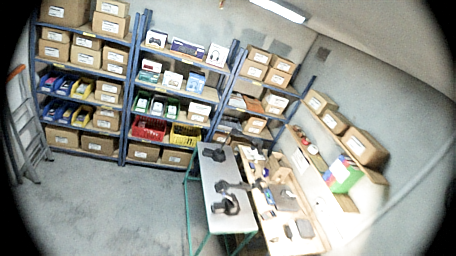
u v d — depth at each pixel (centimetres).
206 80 270.1
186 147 274.7
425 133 124.3
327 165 202.6
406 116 139.6
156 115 240.1
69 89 206.0
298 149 250.4
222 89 281.9
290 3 106.9
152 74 215.6
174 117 246.3
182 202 265.8
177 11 216.1
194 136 299.9
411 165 129.5
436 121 118.2
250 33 244.2
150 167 292.5
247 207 196.7
